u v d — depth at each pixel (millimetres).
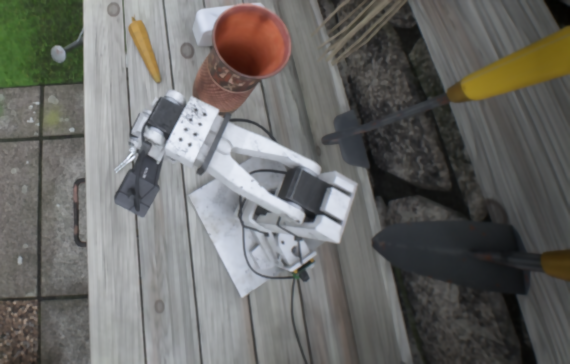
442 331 341
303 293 455
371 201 404
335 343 431
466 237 245
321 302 450
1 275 1173
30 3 1583
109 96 564
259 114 551
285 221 295
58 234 1224
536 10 207
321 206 250
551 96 201
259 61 428
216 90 435
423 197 384
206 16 538
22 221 1240
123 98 563
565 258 156
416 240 291
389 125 421
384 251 324
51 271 1179
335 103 462
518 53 185
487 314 292
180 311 451
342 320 441
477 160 257
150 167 330
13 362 1075
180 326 444
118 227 492
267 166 508
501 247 219
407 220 395
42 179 1296
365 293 407
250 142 277
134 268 471
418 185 385
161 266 472
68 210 1254
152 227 491
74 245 1210
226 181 271
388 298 365
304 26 533
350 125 406
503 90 198
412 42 392
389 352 362
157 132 287
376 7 320
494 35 237
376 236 337
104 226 492
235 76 373
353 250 431
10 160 1321
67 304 1140
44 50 1493
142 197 319
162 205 502
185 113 283
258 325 443
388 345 364
